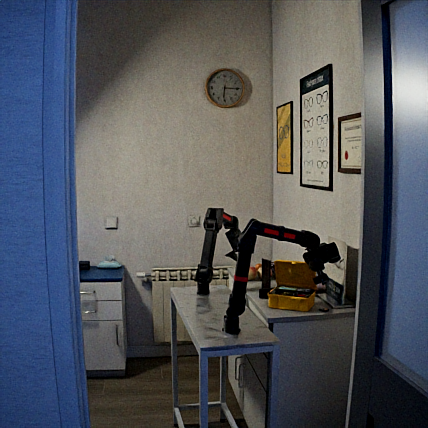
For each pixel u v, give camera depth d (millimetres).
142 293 3576
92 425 2566
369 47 1136
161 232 3547
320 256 1790
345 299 2226
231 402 2881
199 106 3487
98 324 3133
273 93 3531
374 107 1134
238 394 2681
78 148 3403
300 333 2013
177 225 3557
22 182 1089
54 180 1099
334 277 2195
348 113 2203
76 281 1187
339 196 2349
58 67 1073
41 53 1063
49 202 1102
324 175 2526
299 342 2017
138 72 3403
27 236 1103
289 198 3205
